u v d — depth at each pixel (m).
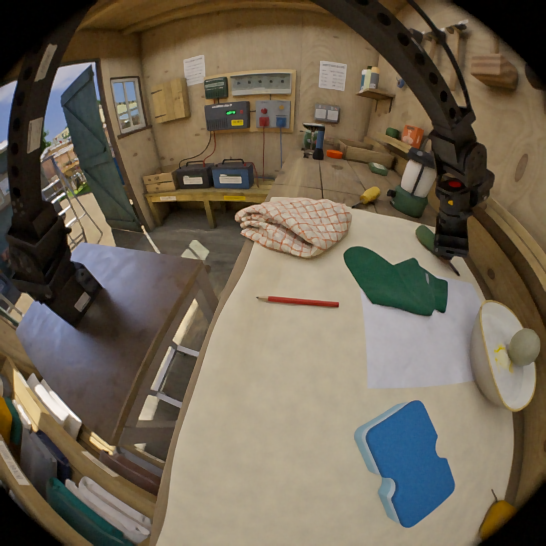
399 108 0.605
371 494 0.097
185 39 0.611
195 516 0.082
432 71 0.063
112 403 0.158
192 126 1.373
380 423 0.126
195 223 1.960
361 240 0.345
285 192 0.477
